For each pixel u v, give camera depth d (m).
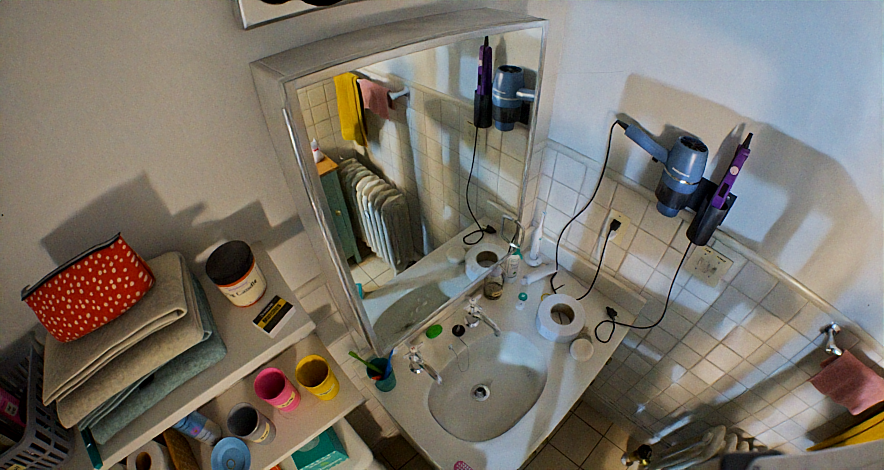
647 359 1.180
